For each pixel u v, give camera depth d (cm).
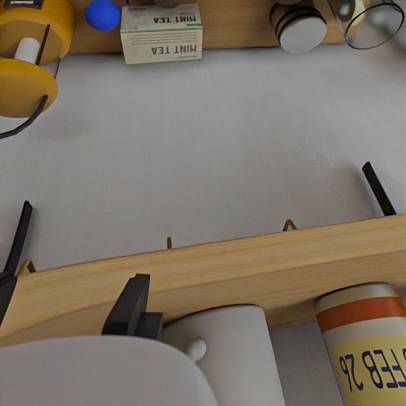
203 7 61.2
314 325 39.4
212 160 52.5
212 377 21.5
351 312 25.8
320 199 50.0
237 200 48.6
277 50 72.7
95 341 6.2
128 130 54.8
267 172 52.1
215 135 55.8
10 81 41.3
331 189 51.3
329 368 37.5
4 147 50.6
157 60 58.7
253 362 22.4
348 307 26.0
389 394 23.7
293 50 62.8
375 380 24.1
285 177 51.9
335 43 74.2
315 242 20.7
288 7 60.7
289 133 57.7
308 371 37.1
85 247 42.4
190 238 44.4
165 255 19.3
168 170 50.7
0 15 47.8
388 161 55.9
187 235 44.6
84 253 41.9
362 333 25.1
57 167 49.3
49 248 42.0
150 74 63.9
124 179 49.0
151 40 55.3
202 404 5.3
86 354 5.9
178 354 6.0
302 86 65.9
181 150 53.2
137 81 62.3
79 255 41.7
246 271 19.2
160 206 46.8
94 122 55.2
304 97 63.9
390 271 25.2
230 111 59.6
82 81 61.0
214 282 18.9
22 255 41.3
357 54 74.5
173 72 64.9
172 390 5.4
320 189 51.1
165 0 51.9
